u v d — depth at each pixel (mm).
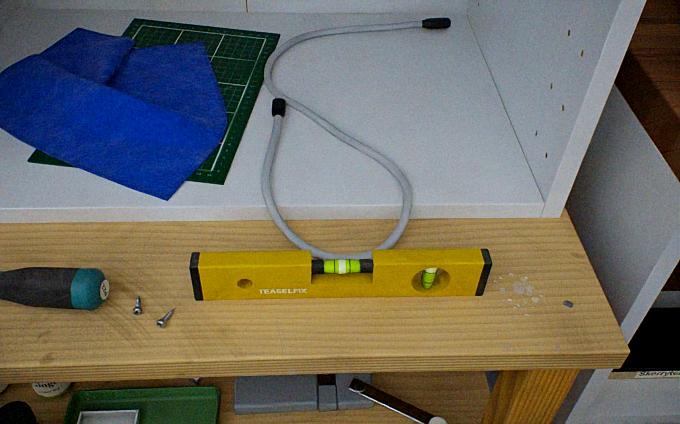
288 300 496
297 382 755
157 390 745
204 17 784
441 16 808
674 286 874
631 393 754
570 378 540
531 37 594
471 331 482
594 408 738
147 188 554
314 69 709
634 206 557
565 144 520
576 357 477
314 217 559
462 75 710
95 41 724
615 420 739
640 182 547
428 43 759
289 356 460
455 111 659
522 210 566
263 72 695
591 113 496
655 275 535
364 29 769
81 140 595
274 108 630
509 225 566
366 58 729
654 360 753
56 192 550
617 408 739
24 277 469
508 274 524
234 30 759
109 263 518
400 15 807
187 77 678
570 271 529
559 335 483
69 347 460
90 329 471
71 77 642
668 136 505
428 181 578
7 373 454
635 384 763
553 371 531
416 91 684
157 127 595
